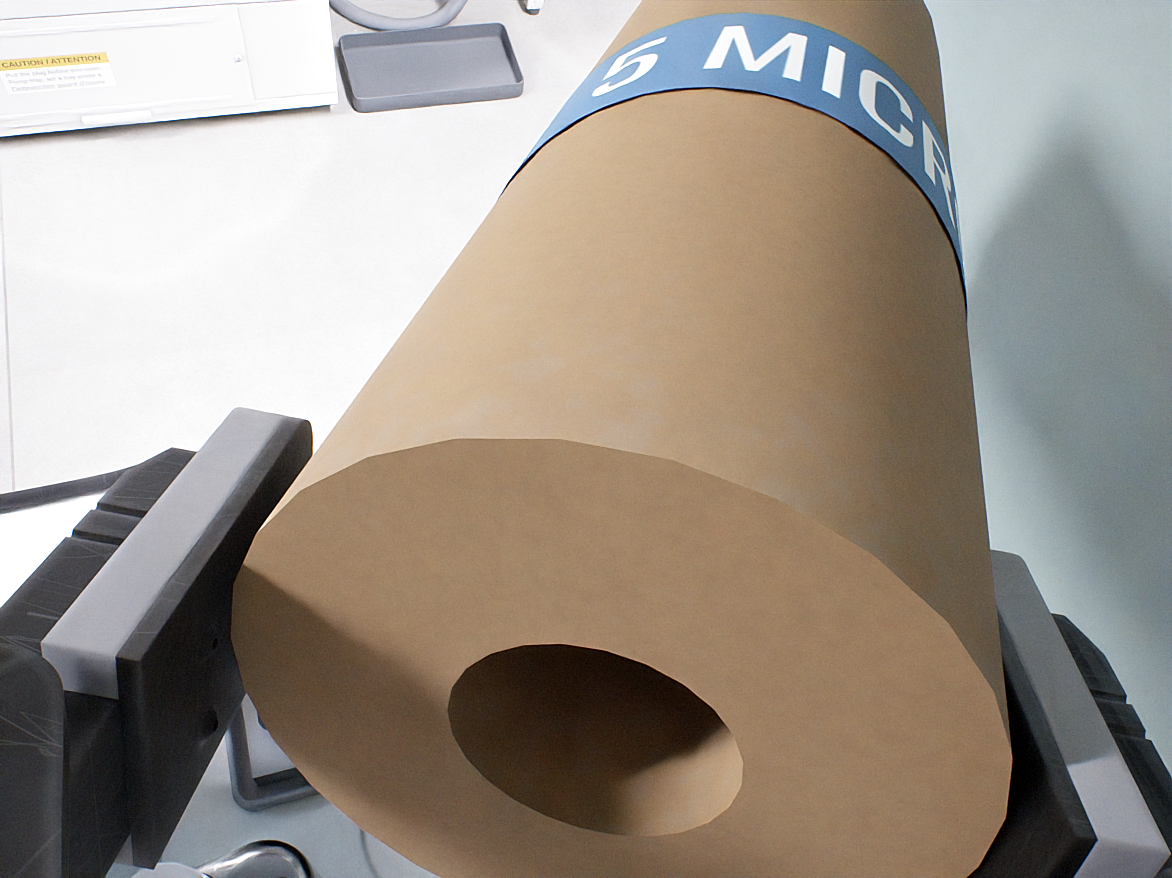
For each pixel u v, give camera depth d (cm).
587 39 189.5
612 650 7.5
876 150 11.3
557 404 6.7
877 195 10.4
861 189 10.3
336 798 9.8
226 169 162.8
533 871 9.8
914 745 7.3
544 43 187.4
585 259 8.4
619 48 14.8
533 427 6.5
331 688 8.7
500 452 6.5
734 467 6.3
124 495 8.8
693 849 8.8
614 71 13.1
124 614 7.1
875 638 6.7
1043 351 24.6
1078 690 8.1
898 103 12.8
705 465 6.3
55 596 7.6
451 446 6.6
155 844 7.7
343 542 7.5
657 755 9.6
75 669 6.8
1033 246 24.3
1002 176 24.8
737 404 6.8
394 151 169.5
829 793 7.9
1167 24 19.7
